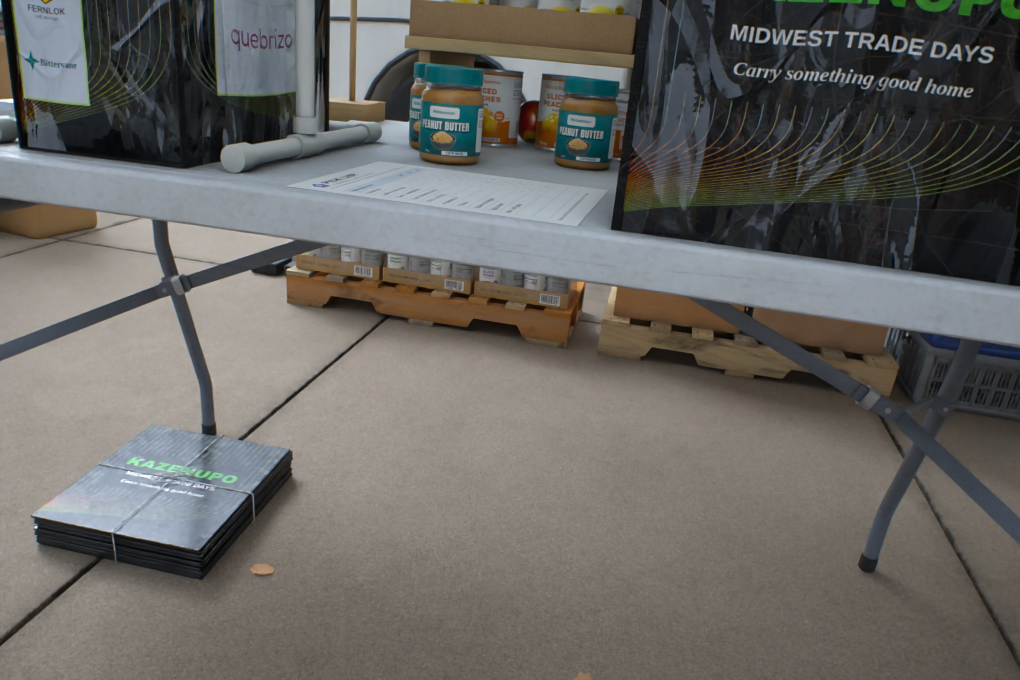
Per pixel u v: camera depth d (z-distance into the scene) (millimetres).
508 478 1615
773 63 555
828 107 557
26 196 729
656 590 1306
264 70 840
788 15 541
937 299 565
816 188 578
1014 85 523
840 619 1271
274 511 1427
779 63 554
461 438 1765
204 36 725
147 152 734
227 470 1430
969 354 1119
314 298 2528
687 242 606
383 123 1320
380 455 1659
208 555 1226
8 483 1429
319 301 2527
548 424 1871
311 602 1204
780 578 1365
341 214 656
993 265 567
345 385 1982
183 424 1709
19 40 724
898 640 1231
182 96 705
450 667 1101
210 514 1294
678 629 1218
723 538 1471
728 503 1594
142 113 721
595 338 2488
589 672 1111
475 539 1401
